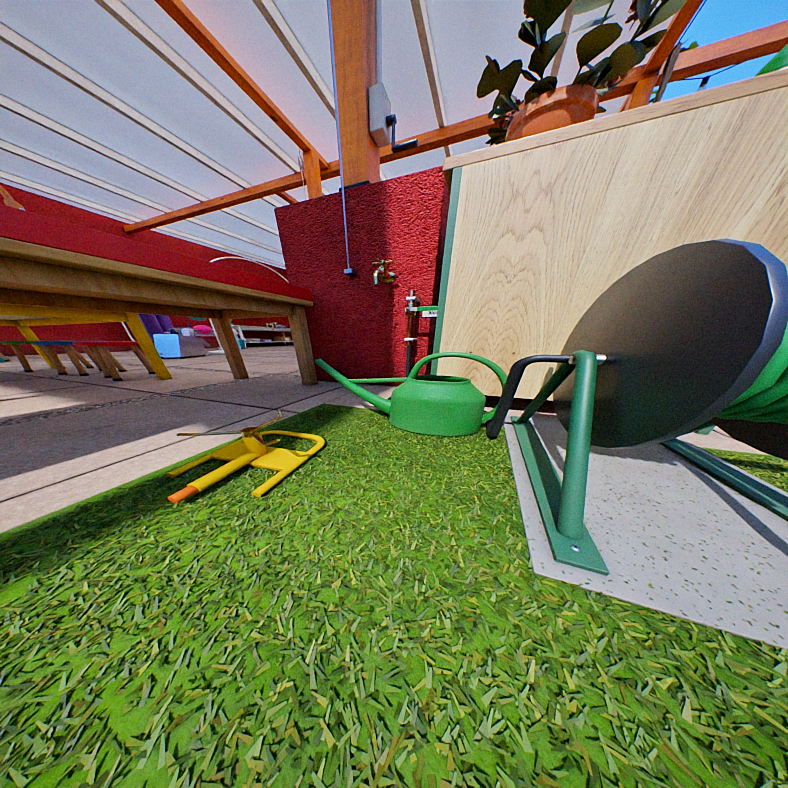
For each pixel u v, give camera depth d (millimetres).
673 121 340
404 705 136
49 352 1302
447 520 274
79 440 490
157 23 1293
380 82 650
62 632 170
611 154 374
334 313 956
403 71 1527
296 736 125
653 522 269
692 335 181
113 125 1913
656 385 205
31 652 159
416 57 1450
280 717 132
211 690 141
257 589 199
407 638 166
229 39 1362
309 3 1216
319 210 784
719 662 154
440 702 137
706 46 1335
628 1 1210
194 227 3716
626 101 1612
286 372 1462
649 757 119
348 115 676
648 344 227
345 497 314
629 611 182
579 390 283
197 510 288
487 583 204
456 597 193
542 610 184
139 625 175
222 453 414
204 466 388
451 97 1692
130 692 141
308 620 177
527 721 131
